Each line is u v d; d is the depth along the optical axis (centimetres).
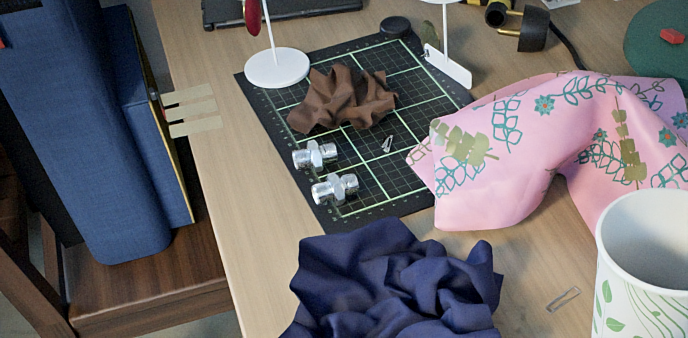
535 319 51.2
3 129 82.7
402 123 64.1
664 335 41.5
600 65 68.6
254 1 61.6
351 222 57.1
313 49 71.7
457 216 55.7
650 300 39.1
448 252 55.2
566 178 59.3
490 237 56.0
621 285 39.7
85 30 74.9
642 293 39.0
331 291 51.1
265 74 68.3
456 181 55.6
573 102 51.9
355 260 53.9
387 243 54.4
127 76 86.6
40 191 88.1
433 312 50.2
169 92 164.1
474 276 49.1
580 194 56.6
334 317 48.7
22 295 86.4
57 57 73.9
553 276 53.5
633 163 53.8
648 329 41.3
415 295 52.1
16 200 147.8
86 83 77.0
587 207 55.6
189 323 148.3
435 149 56.0
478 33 72.4
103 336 96.9
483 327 47.6
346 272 53.3
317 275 50.0
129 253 95.5
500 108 53.6
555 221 56.8
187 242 98.7
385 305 50.2
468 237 56.1
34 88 75.5
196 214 101.9
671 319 40.1
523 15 67.1
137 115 84.8
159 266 96.3
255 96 67.0
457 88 66.8
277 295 53.3
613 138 54.9
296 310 49.6
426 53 68.5
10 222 144.1
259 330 51.4
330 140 63.0
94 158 83.4
